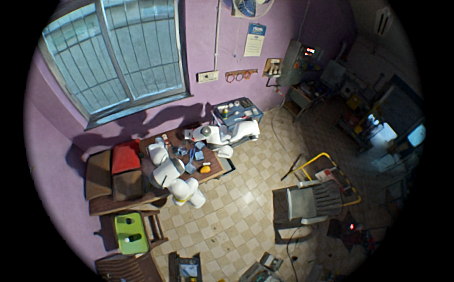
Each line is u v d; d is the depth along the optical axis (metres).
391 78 1.838
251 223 1.185
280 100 2.656
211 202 1.361
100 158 0.920
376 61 2.301
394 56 1.457
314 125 2.639
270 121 2.564
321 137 2.362
